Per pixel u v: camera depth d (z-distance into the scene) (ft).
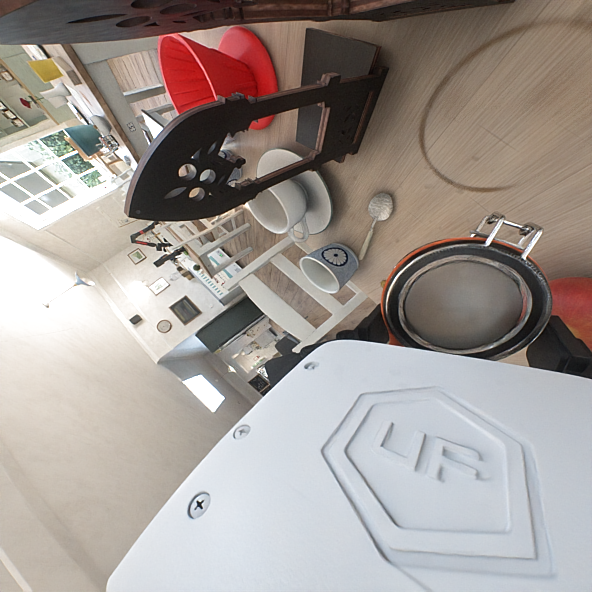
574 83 0.243
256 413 0.195
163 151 0.267
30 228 9.166
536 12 0.218
